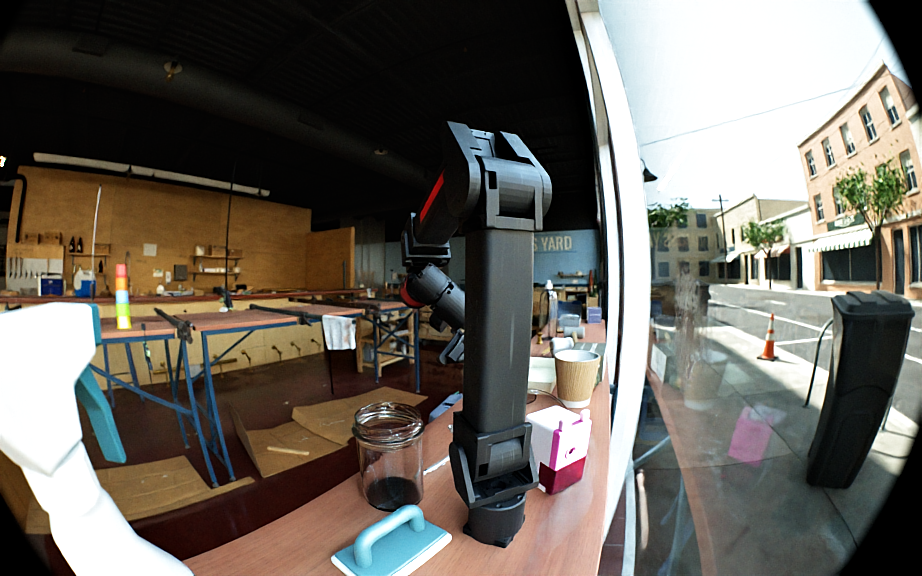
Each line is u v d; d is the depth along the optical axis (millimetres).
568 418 350
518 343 264
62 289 1667
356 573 176
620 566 702
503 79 3911
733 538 598
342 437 2167
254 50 2788
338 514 276
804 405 1294
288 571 169
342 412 2730
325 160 6998
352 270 6723
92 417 65
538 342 1230
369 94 4272
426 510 299
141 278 3786
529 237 266
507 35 2939
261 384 3240
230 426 2082
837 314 709
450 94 4376
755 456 1119
